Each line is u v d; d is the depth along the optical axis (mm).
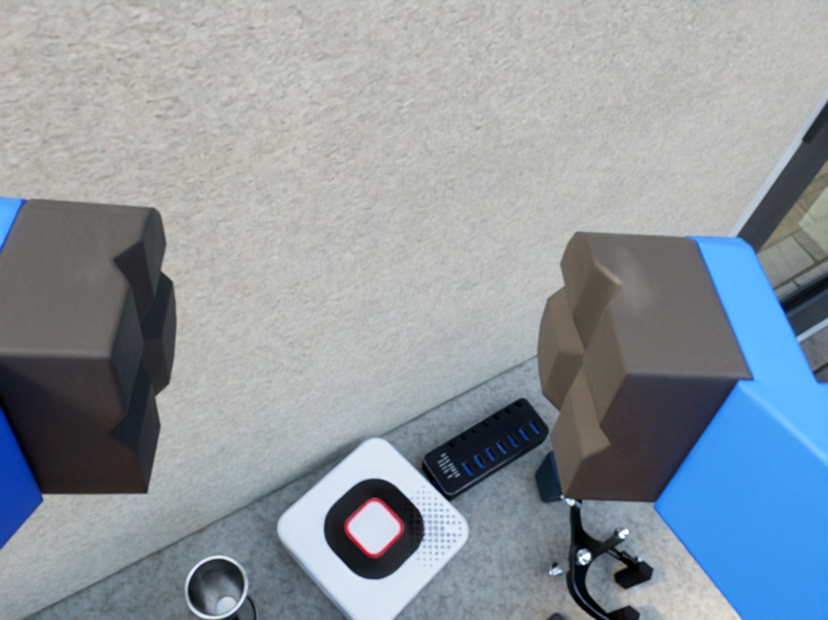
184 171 360
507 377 835
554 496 748
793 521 55
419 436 790
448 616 702
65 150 315
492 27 395
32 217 58
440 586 715
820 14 580
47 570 617
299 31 332
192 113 335
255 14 313
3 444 55
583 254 65
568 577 685
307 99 365
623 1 437
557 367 71
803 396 55
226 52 320
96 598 680
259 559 712
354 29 347
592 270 63
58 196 331
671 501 66
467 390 827
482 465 765
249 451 646
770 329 59
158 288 68
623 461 63
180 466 599
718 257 64
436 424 798
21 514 60
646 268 62
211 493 673
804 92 682
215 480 656
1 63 270
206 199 382
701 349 57
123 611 677
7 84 278
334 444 740
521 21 404
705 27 506
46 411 54
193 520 699
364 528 700
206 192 378
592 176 588
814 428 53
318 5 326
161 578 695
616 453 62
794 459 53
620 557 721
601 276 62
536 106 473
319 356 579
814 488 52
